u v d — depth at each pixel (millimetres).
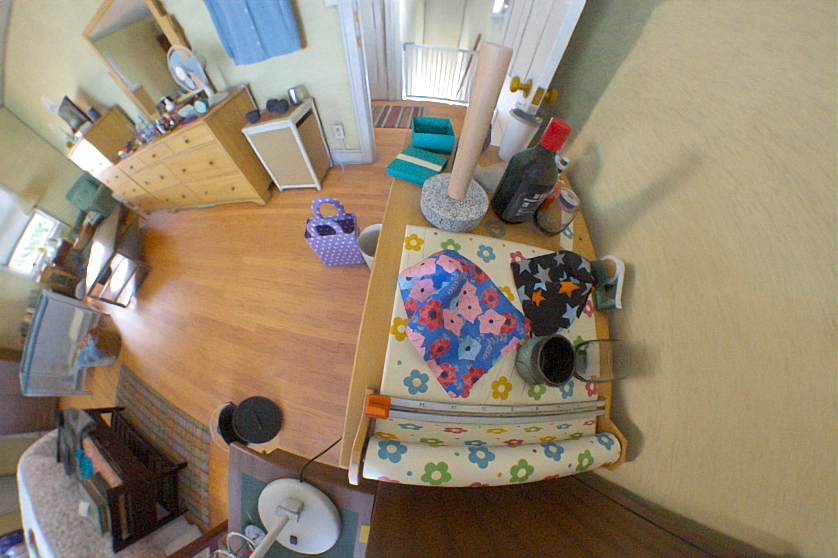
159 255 1303
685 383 143
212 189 1210
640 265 268
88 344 680
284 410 926
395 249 376
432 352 288
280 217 1355
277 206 1396
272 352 1033
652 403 192
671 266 197
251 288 1166
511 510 201
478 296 342
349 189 1425
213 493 689
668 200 191
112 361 890
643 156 226
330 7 463
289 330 1077
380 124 1767
